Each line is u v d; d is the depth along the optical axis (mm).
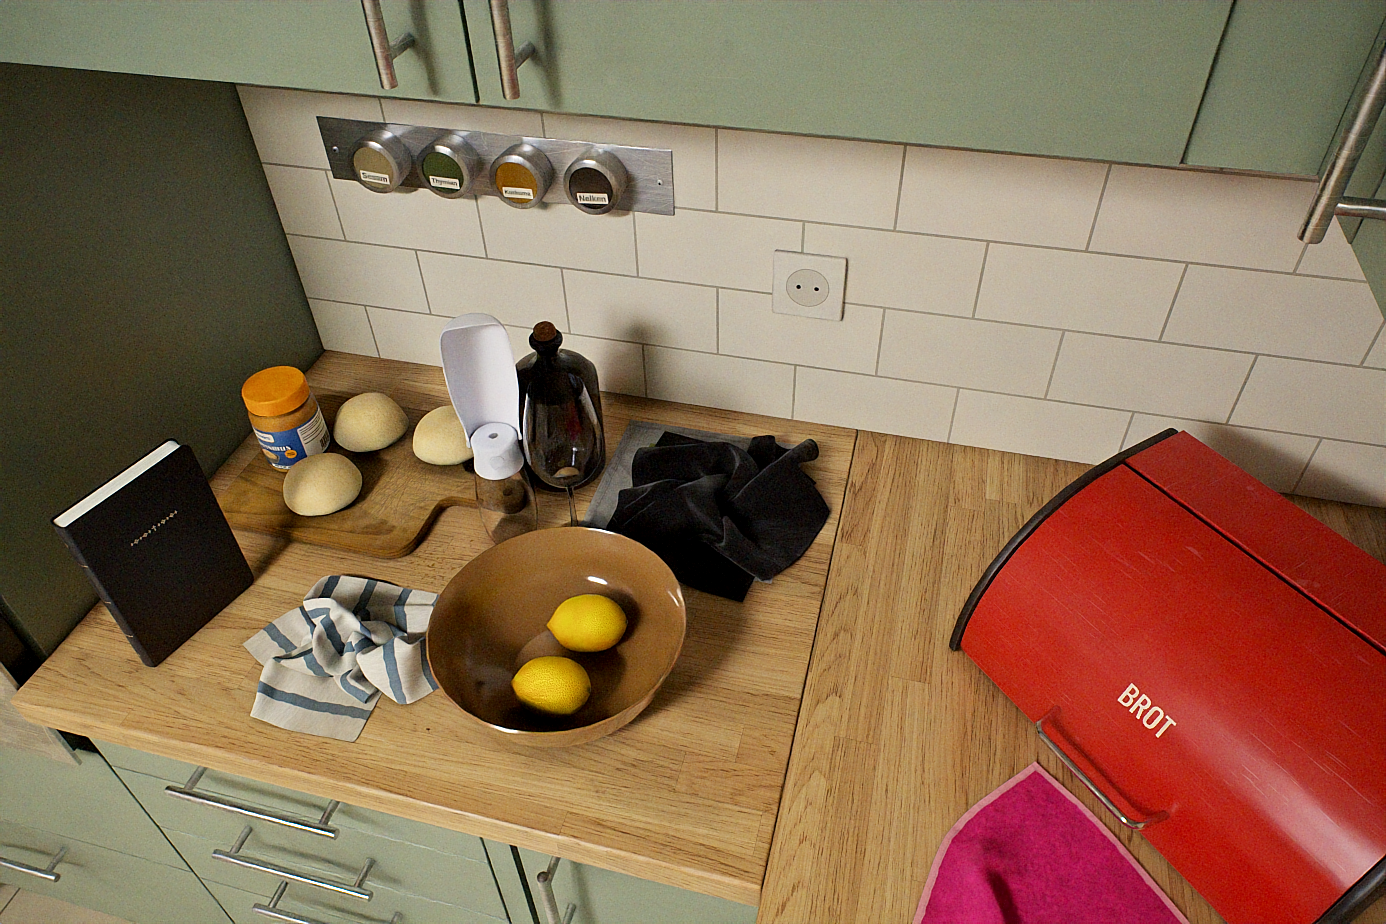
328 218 1265
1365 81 458
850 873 838
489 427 1055
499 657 996
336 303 1360
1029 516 1147
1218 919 803
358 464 1214
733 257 1147
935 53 622
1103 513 913
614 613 982
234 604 1075
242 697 985
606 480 1206
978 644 972
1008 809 876
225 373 1230
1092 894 818
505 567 1026
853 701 965
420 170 1133
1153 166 957
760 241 1124
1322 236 505
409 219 1232
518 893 1073
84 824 1306
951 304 1114
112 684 1000
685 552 1111
